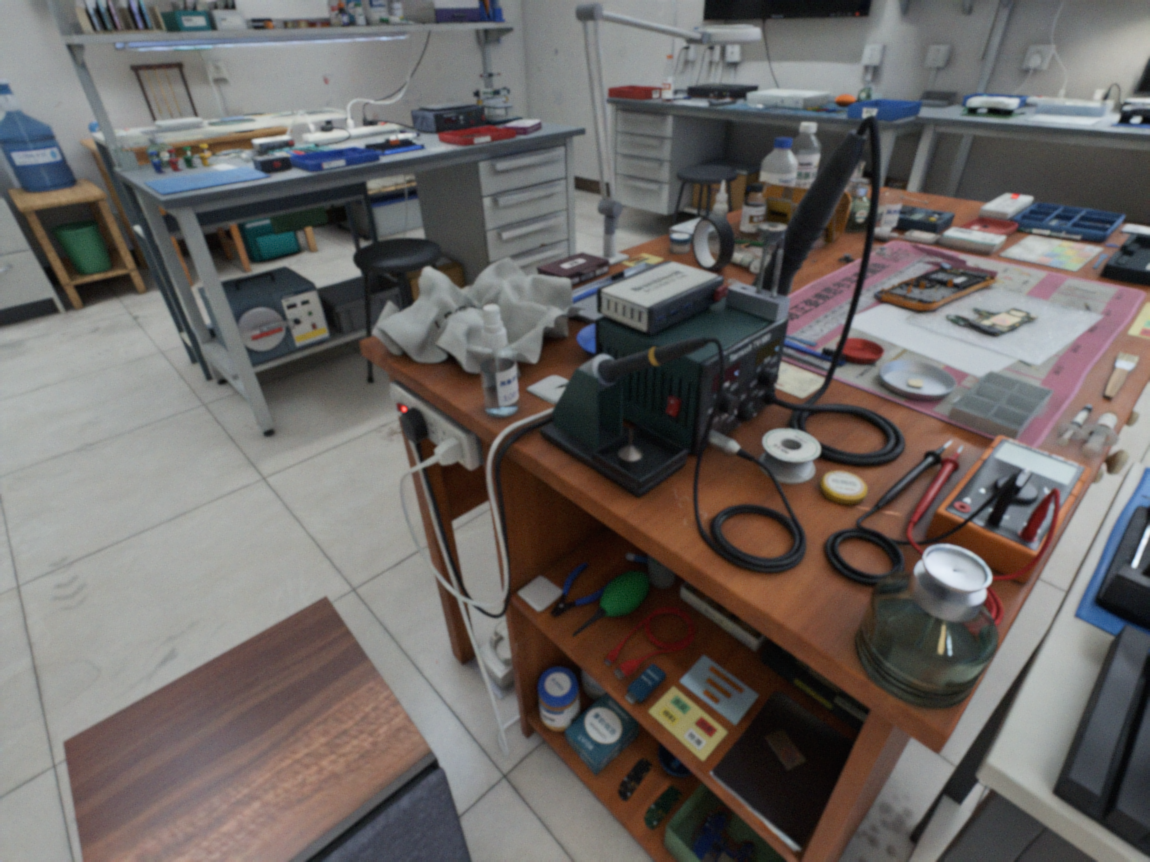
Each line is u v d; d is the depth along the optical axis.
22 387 2.337
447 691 1.229
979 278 0.972
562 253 2.589
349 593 1.448
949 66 2.754
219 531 1.638
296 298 2.047
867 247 0.614
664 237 1.256
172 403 2.208
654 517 0.555
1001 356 0.787
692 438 0.614
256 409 1.943
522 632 0.977
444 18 2.184
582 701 1.118
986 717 1.155
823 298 0.962
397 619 1.381
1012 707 0.397
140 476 1.850
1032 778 0.359
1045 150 2.627
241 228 3.403
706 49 3.467
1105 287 0.969
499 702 1.206
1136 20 2.283
